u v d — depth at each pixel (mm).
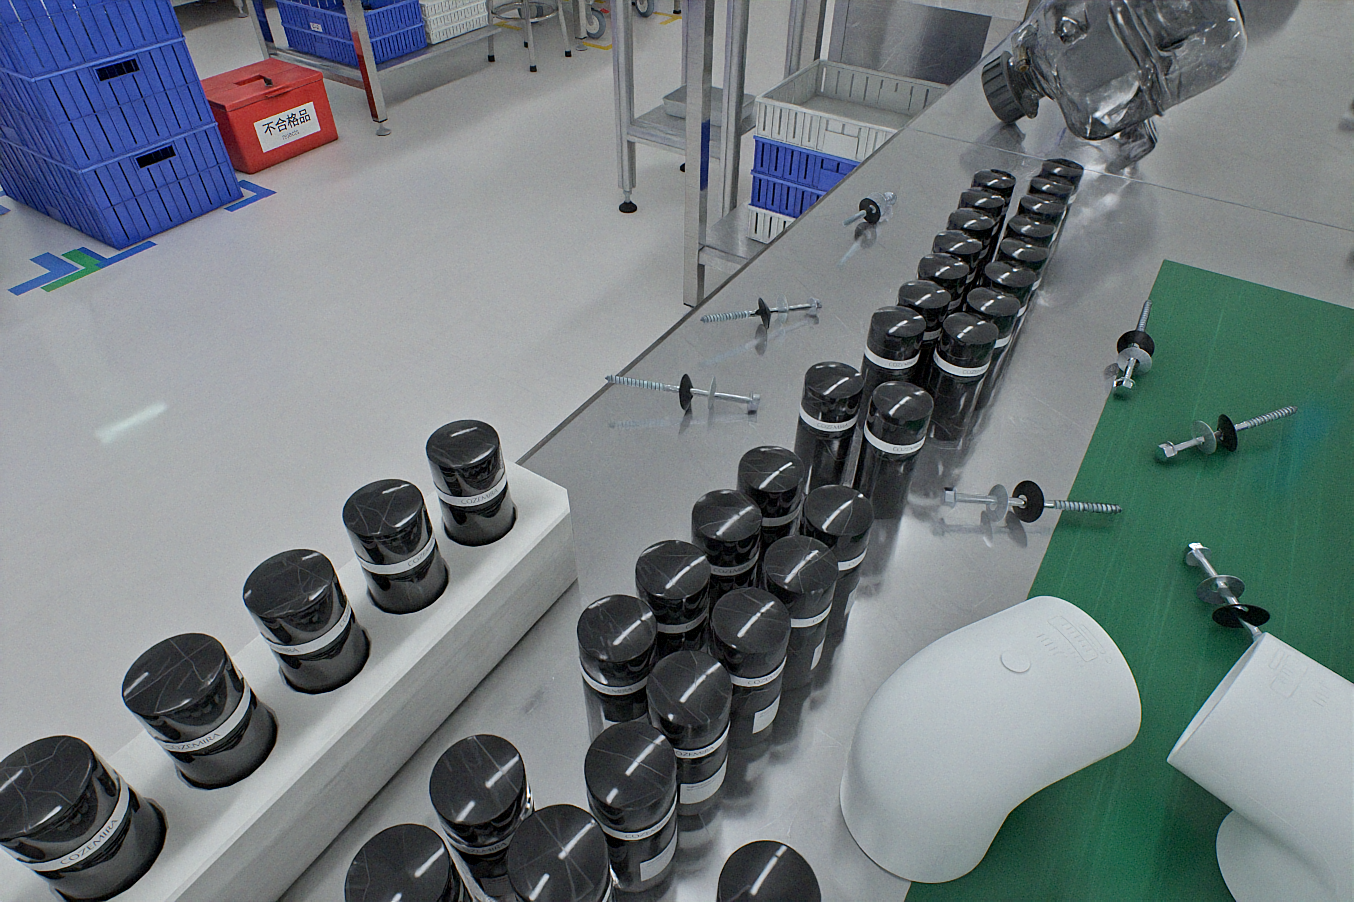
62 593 1385
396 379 1825
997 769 256
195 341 1924
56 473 1596
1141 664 364
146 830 250
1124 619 381
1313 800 249
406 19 2834
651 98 3117
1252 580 399
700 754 280
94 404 1751
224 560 1441
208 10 3917
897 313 445
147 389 1791
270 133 2587
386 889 228
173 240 2277
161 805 265
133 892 246
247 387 1799
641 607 299
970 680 264
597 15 3569
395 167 2641
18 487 1567
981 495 422
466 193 2509
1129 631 376
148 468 1609
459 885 244
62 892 241
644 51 3529
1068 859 302
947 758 259
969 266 502
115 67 2436
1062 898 292
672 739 274
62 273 2141
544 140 2813
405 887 228
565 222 2377
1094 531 422
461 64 3382
